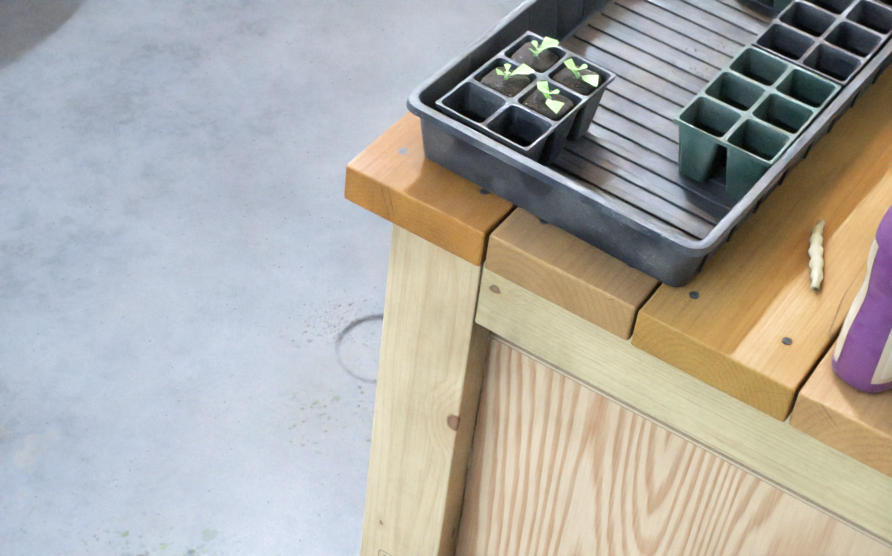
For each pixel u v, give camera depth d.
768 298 1.365
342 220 2.668
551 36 1.566
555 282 1.375
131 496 2.251
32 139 2.734
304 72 2.922
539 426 1.581
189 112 2.818
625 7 1.627
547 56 1.467
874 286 1.241
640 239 1.343
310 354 2.460
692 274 1.357
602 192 1.436
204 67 2.906
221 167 2.729
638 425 1.506
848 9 1.556
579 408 1.537
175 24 2.984
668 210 1.427
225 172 2.722
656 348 1.352
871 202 1.461
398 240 1.486
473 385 1.572
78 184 2.669
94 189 2.665
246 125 2.809
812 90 1.486
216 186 2.696
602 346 1.422
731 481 1.481
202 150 2.754
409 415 1.615
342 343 2.482
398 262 1.502
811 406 1.296
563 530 1.646
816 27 1.560
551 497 1.629
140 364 2.416
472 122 1.390
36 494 2.239
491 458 1.646
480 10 3.099
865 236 1.429
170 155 2.738
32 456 2.282
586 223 1.370
